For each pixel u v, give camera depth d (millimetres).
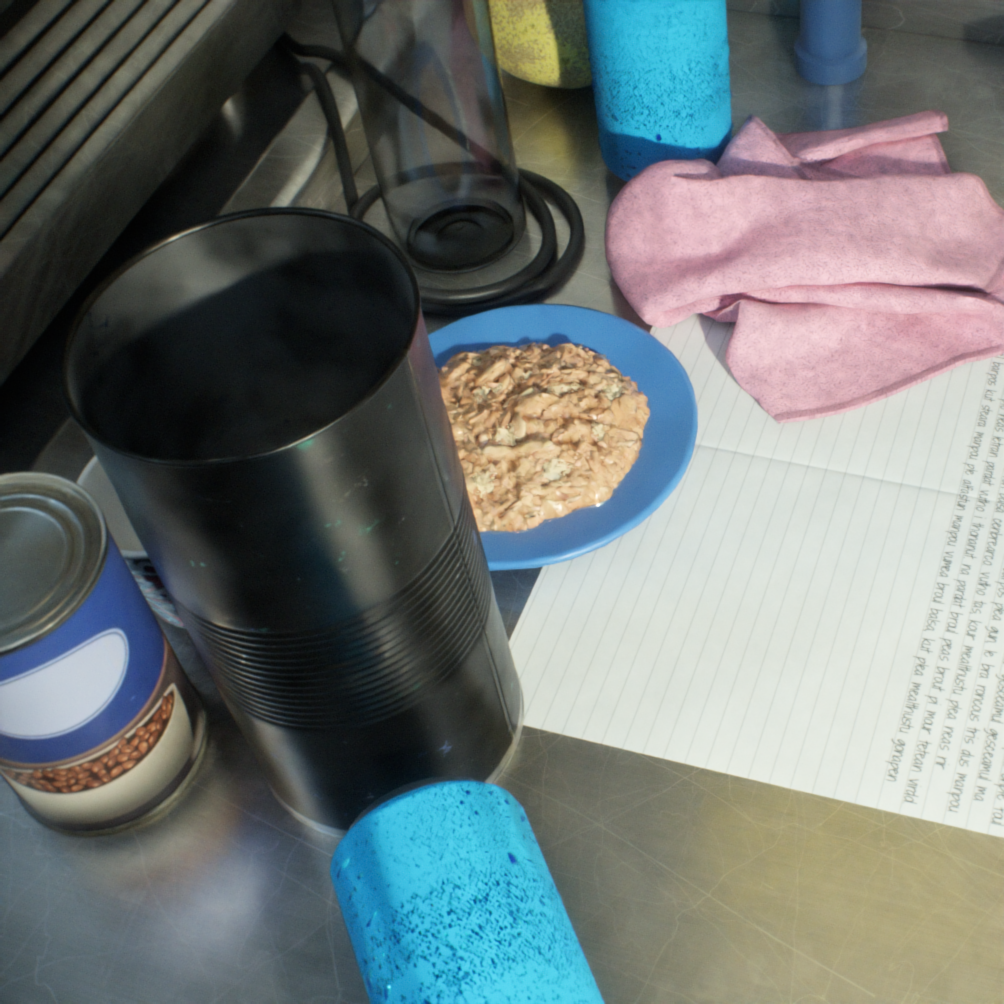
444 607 480
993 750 556
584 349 678
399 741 503
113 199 710
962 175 729
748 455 652
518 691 569
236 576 429
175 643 605
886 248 688
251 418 511
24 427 686
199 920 528
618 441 640
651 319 695
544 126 806
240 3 778
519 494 622
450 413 650
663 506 636
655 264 698
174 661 551
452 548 473
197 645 482
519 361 671
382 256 450
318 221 455
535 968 448
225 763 568
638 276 698
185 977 515
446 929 451
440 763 523
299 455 399
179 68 739
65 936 526
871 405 666
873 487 637
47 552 493
